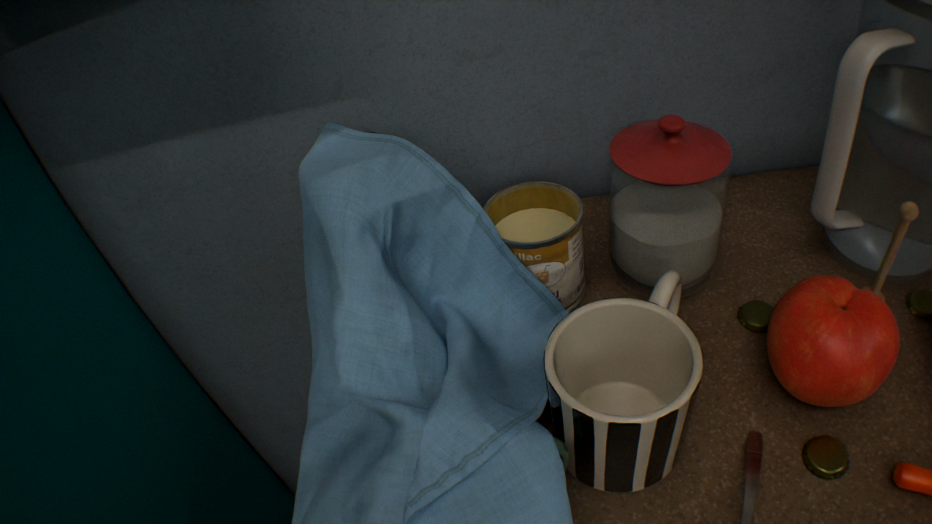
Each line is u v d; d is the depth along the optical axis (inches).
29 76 16.67
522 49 17.55
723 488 12.41
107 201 20.50
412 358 13.58
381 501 11.06
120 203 20.62
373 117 18.94
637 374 14.29
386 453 11.97
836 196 13.54
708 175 14.07
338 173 13.76
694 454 13.20
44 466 16.88
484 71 18.02
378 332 13.30
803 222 18.39
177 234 21.83
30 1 14.94
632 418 10.58
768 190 19.92
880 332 11.48
